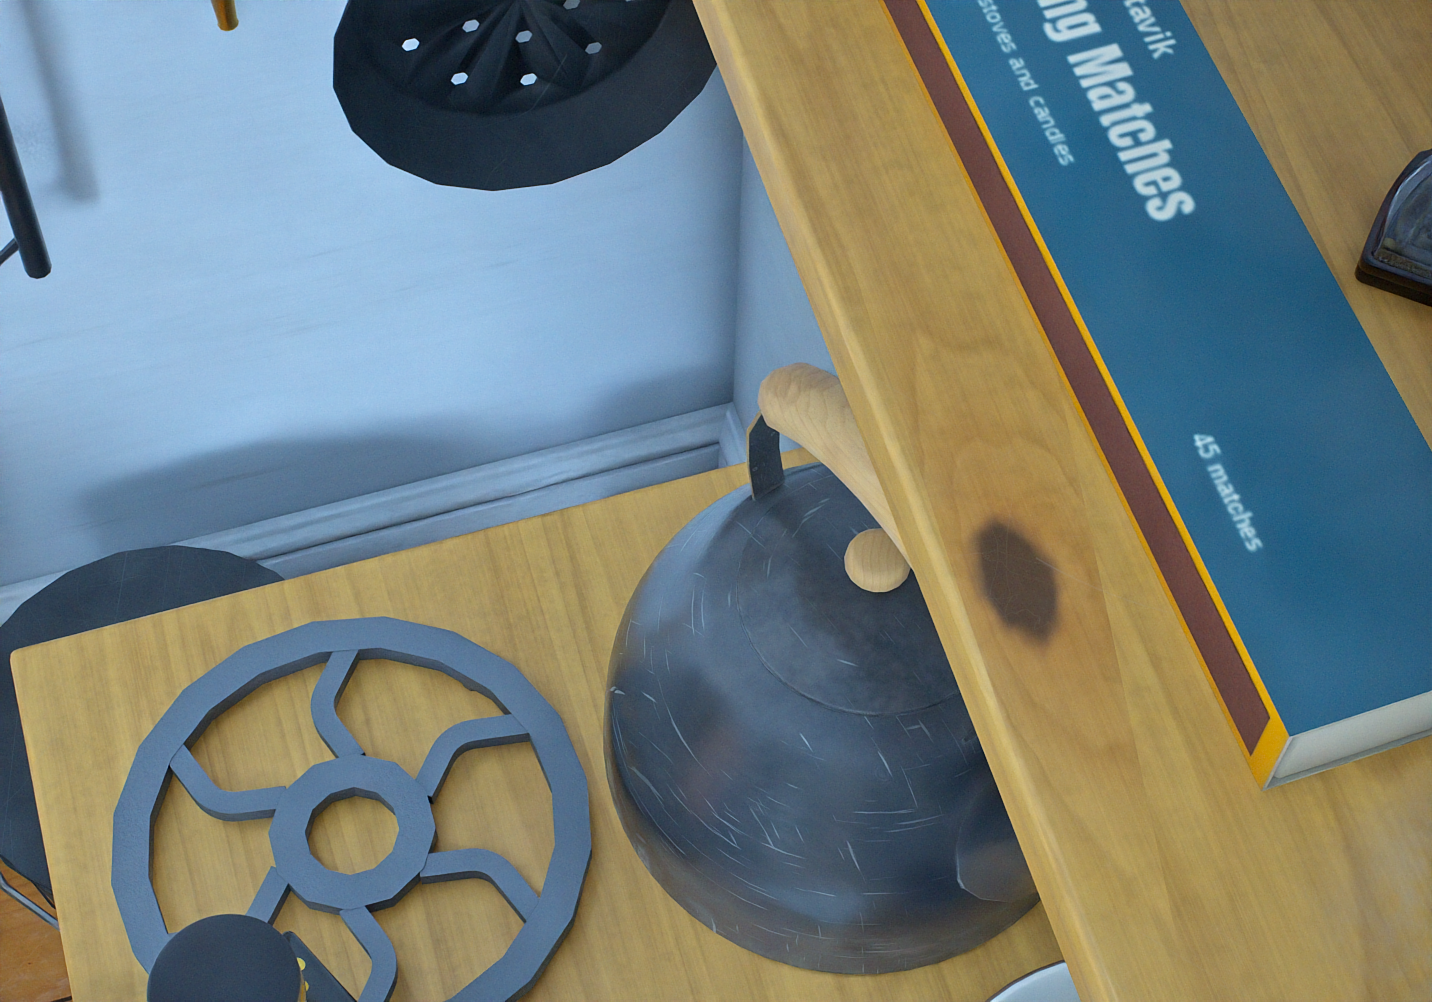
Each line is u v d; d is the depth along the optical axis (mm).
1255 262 597
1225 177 609
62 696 1005
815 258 633
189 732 974
